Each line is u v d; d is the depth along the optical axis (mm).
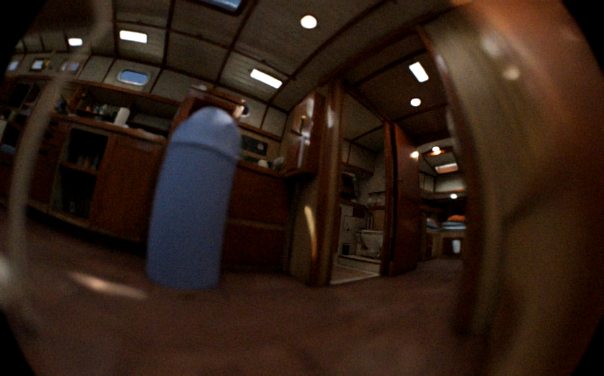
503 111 419
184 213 753
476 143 543
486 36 395
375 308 808
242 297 804
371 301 919
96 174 764
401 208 1825
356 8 844
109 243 803
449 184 3242
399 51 1140
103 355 123
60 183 557
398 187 1816
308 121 1505
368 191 3026
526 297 108
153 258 682
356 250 2335
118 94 1106
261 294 899
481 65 475
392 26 917
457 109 597
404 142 2094
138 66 1141
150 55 1126
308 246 1358
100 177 758
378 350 425
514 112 371
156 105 1434
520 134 358
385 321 644
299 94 1945
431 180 3526
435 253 3236
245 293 868
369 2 764
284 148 2094
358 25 998
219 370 276
